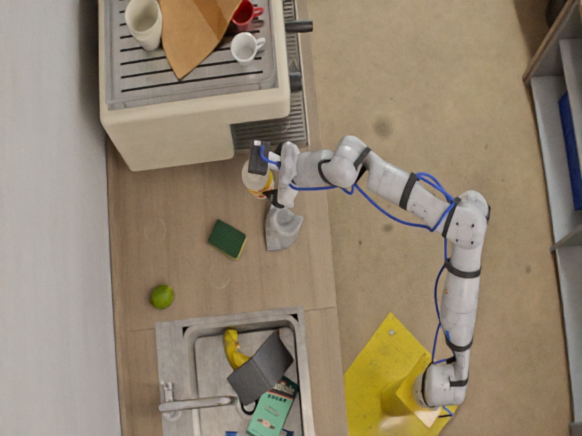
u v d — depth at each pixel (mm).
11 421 1277
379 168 1868
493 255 3242
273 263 2304
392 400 2761
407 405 2354
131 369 2254
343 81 3364
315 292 2291
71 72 1910
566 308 3106
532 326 3193
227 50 1920
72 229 1824
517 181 3293
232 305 2285
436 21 3411
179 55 1908
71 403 1673
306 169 1981
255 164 1967
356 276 3229
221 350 2421
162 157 2179
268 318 2279
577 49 2916
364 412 3128
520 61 3382
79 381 1761
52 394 1538
